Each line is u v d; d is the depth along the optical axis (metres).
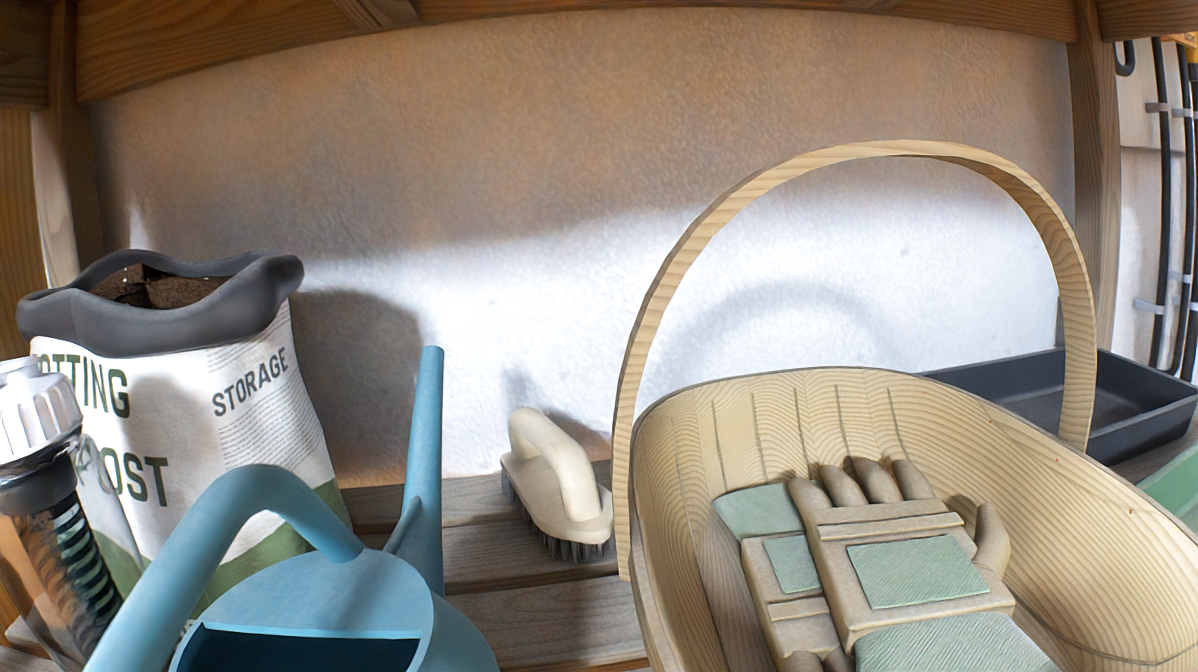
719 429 0.439
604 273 0.554
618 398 0.244
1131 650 0.167
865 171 0.569
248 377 0.302
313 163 0.495
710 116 0.534
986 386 0.548
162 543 0.266
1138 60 0.567
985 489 0.325
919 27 0.543
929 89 0.560
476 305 0.544
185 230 0.487
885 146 0.220
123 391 0.260
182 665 0.132
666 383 0.587
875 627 0.221
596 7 0.455
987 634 0.198
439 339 0.545
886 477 0.337
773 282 0.579
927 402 0.393
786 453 0.434
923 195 0.584
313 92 0.481
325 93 0.483
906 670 0.192
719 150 0.543
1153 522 0.190
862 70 0.546
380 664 0.230
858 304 0.598
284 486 0.150
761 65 0.531
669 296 0.228
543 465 0.476
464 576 0.385
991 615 0.211
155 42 0.395
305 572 0.183
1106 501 0.227
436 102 0.501
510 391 0.566
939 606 0.221
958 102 0.567
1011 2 0.491
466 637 0.177
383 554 0.195
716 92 0.531
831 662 0.231
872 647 0.212
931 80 0.558
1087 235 0.565
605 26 0.504
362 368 0.541
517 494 0.466
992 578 0.229
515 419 0.468
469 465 0.576
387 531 0.461
